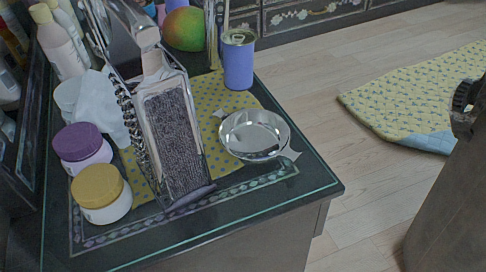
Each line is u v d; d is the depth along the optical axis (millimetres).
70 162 426
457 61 1757
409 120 1462
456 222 703
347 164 1323
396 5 2170
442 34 1995
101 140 445
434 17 2155
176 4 678
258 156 448
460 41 1925
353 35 2058
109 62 302
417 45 1925
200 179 395
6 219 430
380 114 1503
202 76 601
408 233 1001
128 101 297
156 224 394
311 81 1741
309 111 1570
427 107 1516
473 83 702
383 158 1333
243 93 559
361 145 1391
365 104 1559
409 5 2214
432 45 1914
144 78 268
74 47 556
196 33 609
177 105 304
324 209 463
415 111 1502
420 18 2158
